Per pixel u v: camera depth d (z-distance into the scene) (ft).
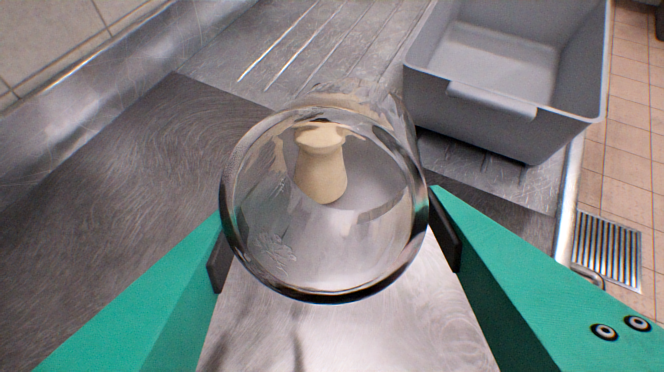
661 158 5.654
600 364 0.175
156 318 0.233
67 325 1.262
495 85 2.045
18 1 1.322
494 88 2.030
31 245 1.431
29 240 1.443
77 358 0.207
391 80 2.078
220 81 2.037
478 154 1.772
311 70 2.113
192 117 1.857
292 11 2.472
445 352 1.241
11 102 1.428
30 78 1.458
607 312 0.205
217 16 2.224
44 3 1.400
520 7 2.164
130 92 1.860
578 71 1.779
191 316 0.266
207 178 1.638
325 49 2.233
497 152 1.720
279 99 1.964
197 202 1.564
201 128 1.814
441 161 1.741
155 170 1.657
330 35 2.320
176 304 0.244
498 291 0.237
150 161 1.686
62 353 0.212
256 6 2.497
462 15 2.334
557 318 0.204
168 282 0.268
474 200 1.604
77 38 1.563
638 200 5.184
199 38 2.157
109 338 0.220
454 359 1.229
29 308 1.292
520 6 2.161
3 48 1.336
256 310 1.307
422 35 1.735
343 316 1.302
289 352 1.230
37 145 1.536
